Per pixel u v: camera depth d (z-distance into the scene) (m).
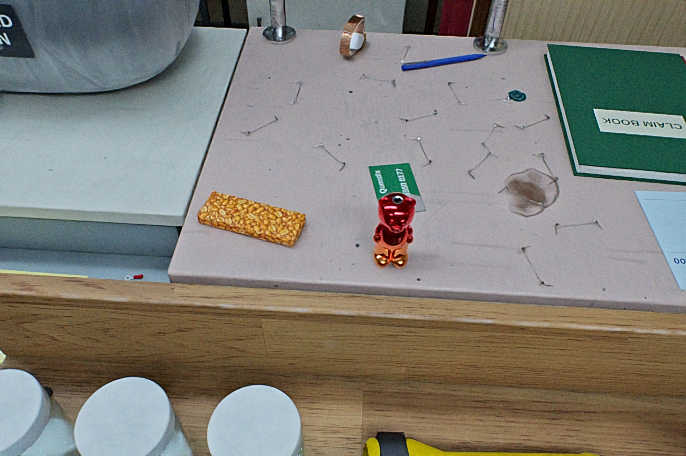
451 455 0.389
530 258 0.609
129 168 0.693
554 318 0.393
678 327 0.390
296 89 0.815
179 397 0.452
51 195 0.659
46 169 0.689
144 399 0.361
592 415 0.449
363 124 0.763
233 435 0.346
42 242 0.721
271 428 0.350
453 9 1.505
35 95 0.791
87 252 0.730
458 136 0.749
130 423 0.350
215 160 0.707
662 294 0.581
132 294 0.399
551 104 0.803
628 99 0.780
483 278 0.590
